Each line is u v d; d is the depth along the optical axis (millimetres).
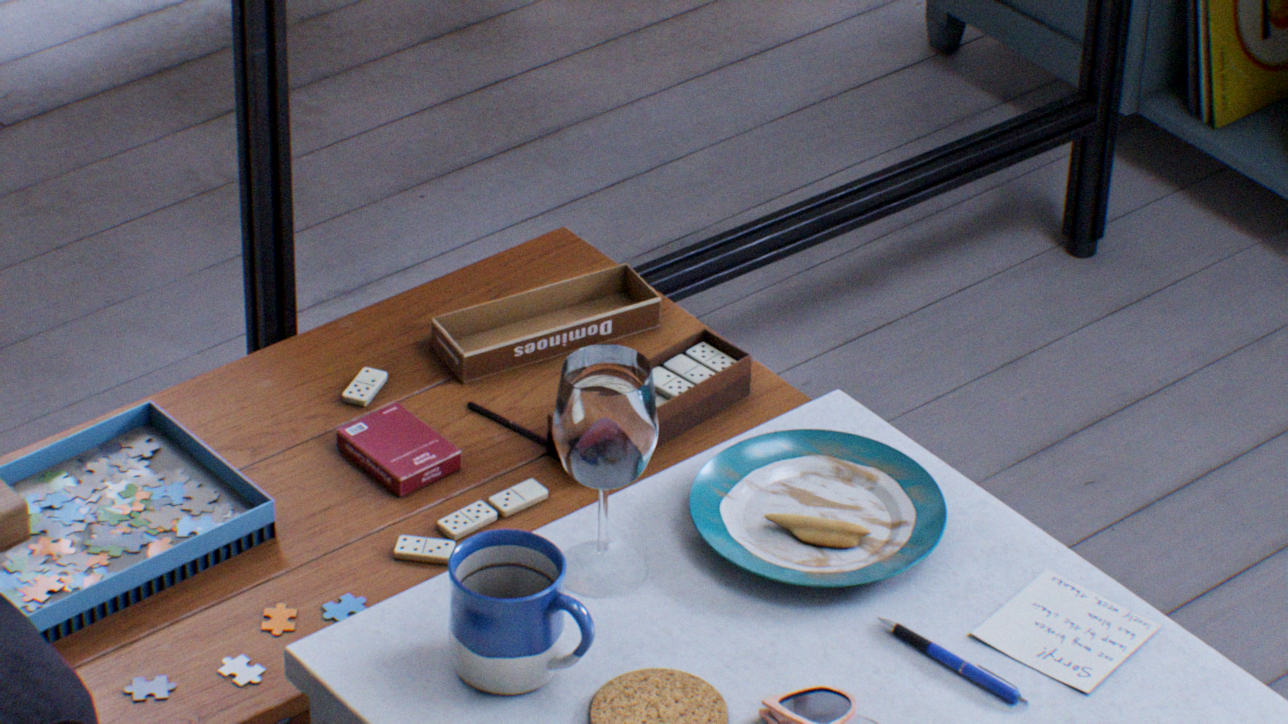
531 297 2990
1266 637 3360
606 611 2455
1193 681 2404
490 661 2348
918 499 2552
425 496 2780
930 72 4308
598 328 2963
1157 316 3847
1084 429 3655
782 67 4307
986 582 2495
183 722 2532
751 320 3816
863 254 3939
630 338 2983
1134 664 2419
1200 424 3669
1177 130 4012
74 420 3618
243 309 3807
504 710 2359
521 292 2982
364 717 2349
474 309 2963
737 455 2590
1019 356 3770
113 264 3878
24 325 3768
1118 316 3844
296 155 4092
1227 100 3993
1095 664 2415
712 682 2391
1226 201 4064
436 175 4062
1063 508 3534
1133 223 4015
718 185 4060
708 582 2487
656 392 2873
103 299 3816
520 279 3059
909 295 3869
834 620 2453
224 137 4124
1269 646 3348
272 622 2633
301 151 4101
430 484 2794
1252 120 4017
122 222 3955
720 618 2452
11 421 3612
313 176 4053
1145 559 3463
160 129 4137
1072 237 3946
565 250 3102
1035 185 4081
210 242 3923
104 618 2634
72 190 4012
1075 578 2502
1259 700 2387
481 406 2881
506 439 2851
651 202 4023
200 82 4237
